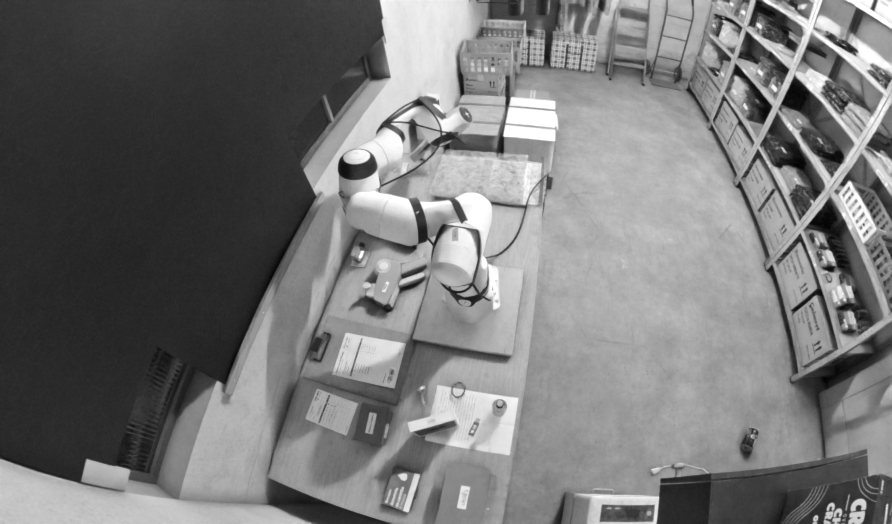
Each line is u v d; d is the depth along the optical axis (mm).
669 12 3120
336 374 1015
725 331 1839
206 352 646
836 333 1237
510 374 994
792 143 1984
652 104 3346
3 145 169
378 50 1328
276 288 880
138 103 397
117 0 274
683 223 2356
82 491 260
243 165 708
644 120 3152
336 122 1236
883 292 933
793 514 300
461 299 981
